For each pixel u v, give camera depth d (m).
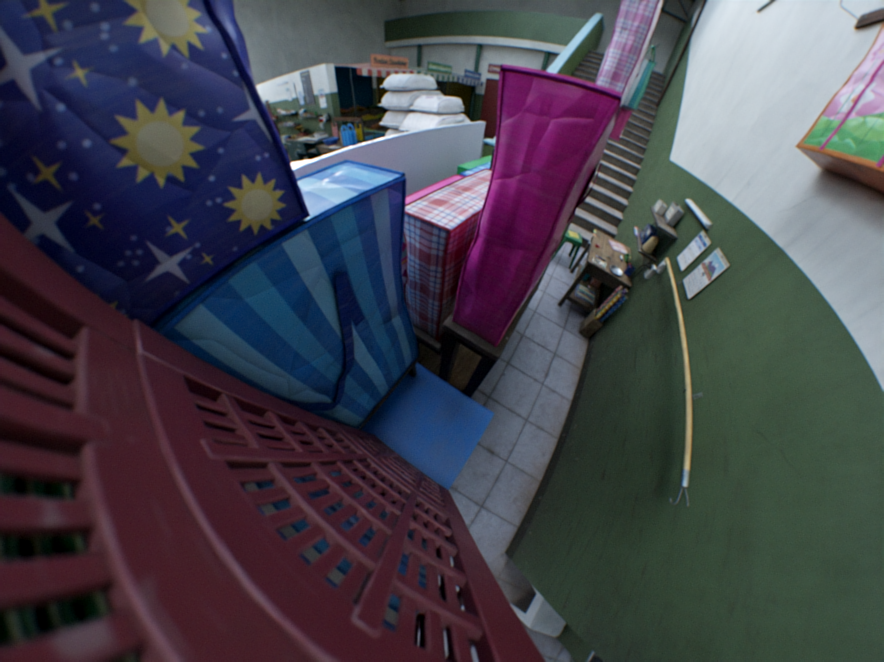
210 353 0.133
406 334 0.512
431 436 0.653
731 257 0.682
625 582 0.413
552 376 1.987
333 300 0.252
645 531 0.499
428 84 1.968
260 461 0.090
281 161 0.118
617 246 2.163
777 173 0.419
